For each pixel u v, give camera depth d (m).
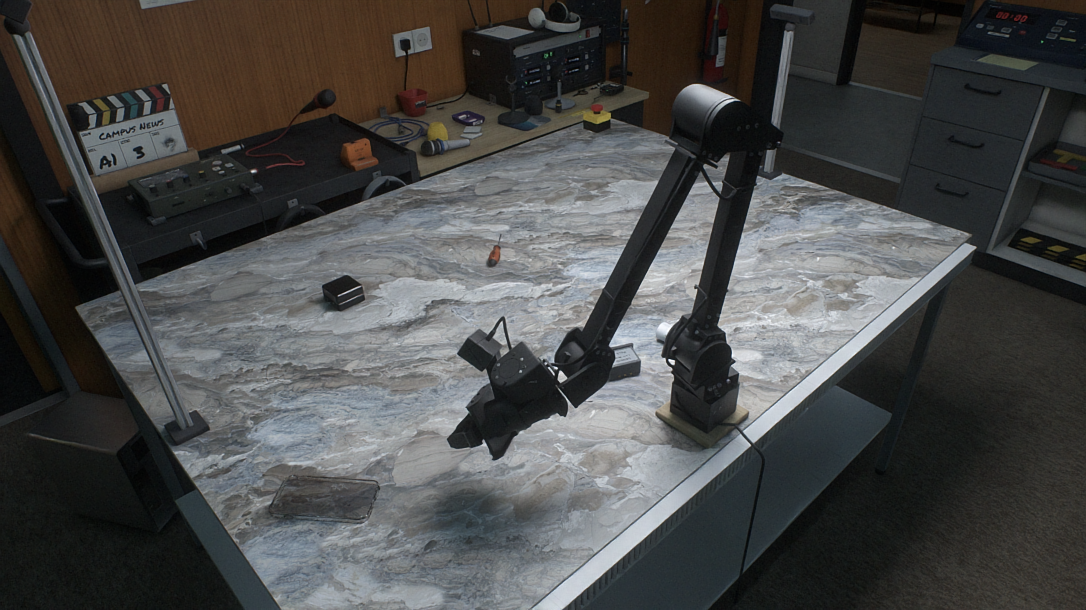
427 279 1.695
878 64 6.014
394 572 1.032
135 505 2.085
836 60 5.506
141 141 2.185
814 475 1.995
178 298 1.654
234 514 1.126
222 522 1.114
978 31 3.088
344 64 2.654
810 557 2.040
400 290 1.658
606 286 1.033
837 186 4.060
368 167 2.197
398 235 1.880
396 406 1.328
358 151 2.234
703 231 1.856
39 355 2.645
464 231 1.889
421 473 1.189
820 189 2.046
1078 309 3.010
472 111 2.854
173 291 1.680
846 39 5.374
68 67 2.083
